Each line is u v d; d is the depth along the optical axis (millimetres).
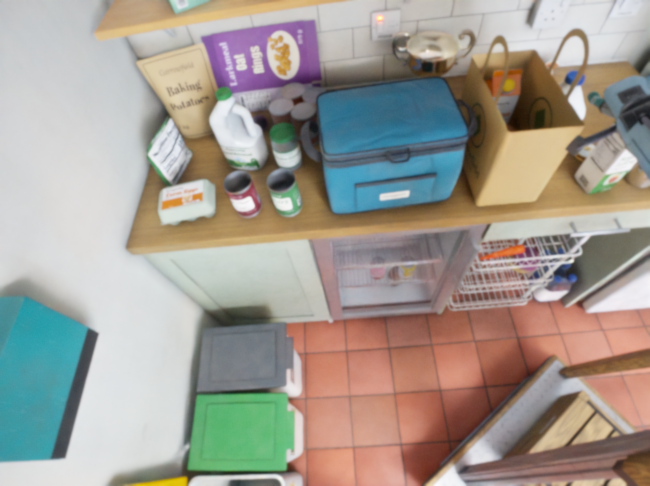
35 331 568
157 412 1019
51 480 637
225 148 973
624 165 779
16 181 628
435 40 992
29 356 552
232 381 1148
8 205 608
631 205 850
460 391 1469
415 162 752
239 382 1144
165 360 1096
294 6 761
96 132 861
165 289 1139
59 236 721
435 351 1567
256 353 1184
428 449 1372
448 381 1496
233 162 1019
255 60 1069
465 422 1406
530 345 1531
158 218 983
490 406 1427
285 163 982
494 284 1362
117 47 968
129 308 940
